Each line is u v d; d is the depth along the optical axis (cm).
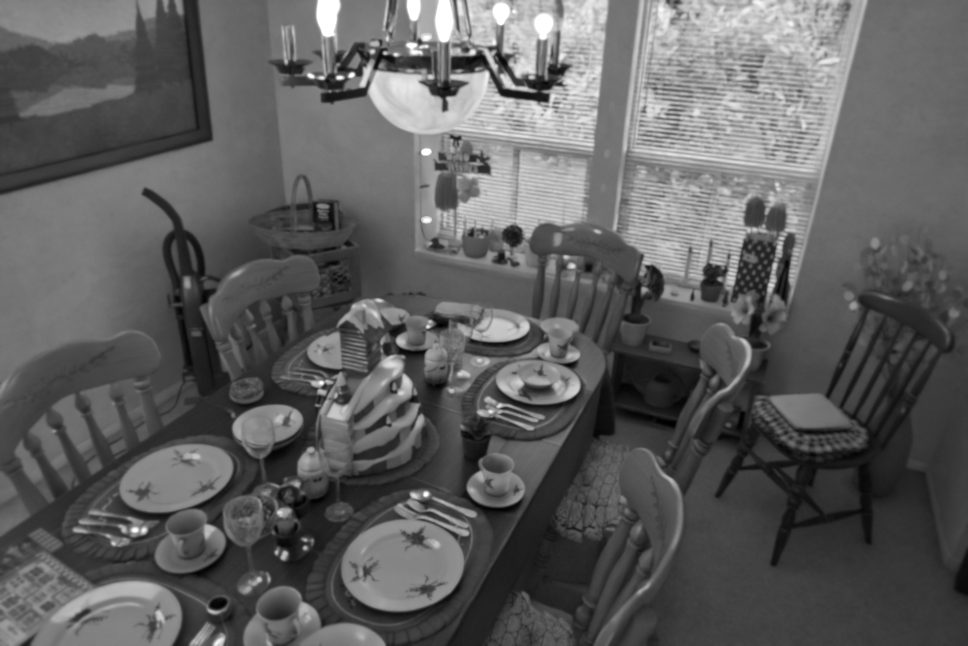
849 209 291.7
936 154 271.9
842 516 269.1
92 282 302.1
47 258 281.0
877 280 272.0
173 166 329.3
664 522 148.2
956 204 275.8
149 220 323.0
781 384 333.0
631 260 286.3
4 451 173.1
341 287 356.2
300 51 366.4
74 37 268.9
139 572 156.0
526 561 191.8
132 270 320.0
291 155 394.9
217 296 232.2
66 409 303.2
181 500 176.2
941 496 293.8
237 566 159.2
